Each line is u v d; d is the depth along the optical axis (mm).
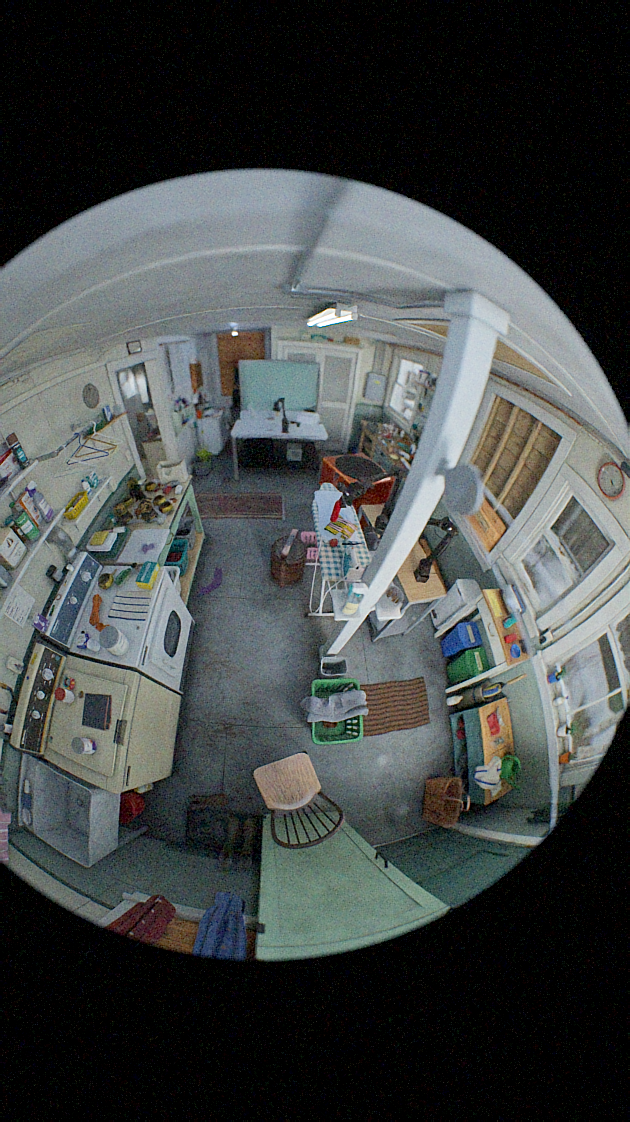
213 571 2673
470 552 1937
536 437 918
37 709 824
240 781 1403
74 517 1325
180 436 3362
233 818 1170
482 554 1715
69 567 1324
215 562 2752
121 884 361
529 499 1099
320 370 3167
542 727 687
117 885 341
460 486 484
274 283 498
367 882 309
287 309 1081
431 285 232
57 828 550
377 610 1173
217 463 4209
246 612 2354
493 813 635
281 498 3462
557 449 710
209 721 1715
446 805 946
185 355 2802
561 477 736
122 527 1726
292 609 2362
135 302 482
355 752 1500
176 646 1683
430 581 1587
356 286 423
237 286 525
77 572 1345
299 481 3755
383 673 1904
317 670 1974
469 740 1181
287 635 2194
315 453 3925
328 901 247
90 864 380
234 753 1551
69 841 493
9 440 642
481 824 595
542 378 389
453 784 1014
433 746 1406
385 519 1220
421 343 1561
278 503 3389
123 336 1266
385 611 1164
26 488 825
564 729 465
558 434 684
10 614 878
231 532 3048
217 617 2324
